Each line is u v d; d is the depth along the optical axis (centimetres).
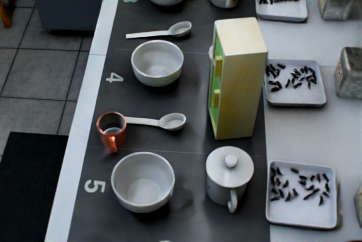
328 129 85.8
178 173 81.1
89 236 74.1
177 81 94.3
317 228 72.7
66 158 83.6
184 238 73.5
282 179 79.2
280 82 93.0
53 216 76.5
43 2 214.8
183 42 101.2
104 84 94.4
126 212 76.7
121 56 99.1
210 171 72.9
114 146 81.1
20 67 222.7
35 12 247.8
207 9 107.9
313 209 75.4
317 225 71.8
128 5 109.5
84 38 233.8
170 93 92.4
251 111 79.7
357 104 89.2
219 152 74.9
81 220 76.0
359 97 89.4
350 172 79.8
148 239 73.6
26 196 178.9
